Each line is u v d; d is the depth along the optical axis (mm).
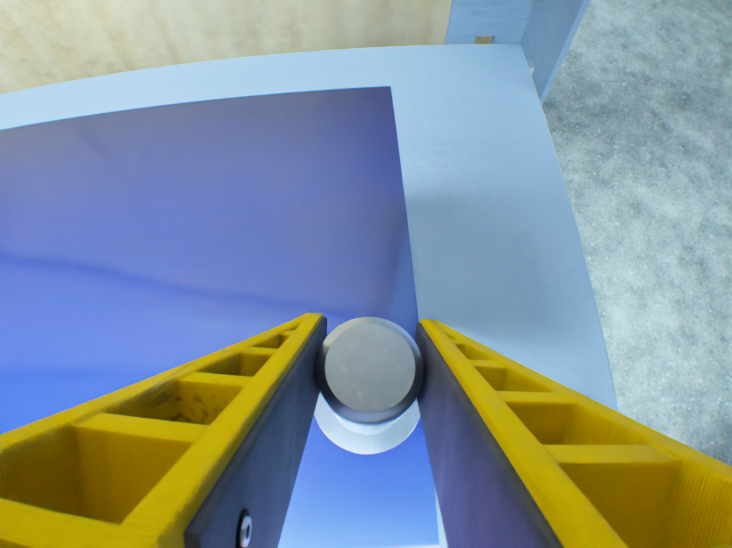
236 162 179
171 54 238
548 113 906
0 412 146
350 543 128
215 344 152
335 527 130
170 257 165
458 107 186
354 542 129
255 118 187
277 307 156
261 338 77
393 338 84
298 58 200
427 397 81
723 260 772
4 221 175
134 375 149
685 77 942
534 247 161
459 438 52
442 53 198
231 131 185
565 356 147
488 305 154
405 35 236
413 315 153
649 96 920
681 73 946
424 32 234
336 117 185
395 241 164
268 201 172
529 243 162
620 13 1024
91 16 209
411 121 184
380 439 120
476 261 160
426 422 80
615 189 835
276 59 200
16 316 159
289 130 184
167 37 227
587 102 915
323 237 165
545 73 178
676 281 762
